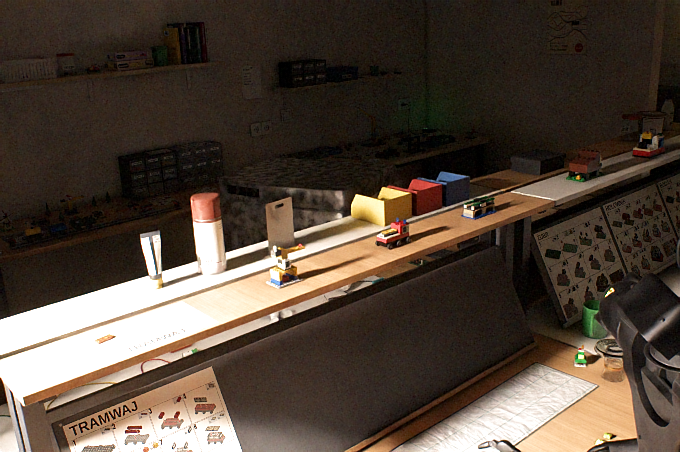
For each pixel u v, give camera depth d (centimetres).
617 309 106.9
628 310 93.4
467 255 210.9
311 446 155.2
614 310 107.6
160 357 210.6
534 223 229.8
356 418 164.0
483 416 173.0
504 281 206.5
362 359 169.5
